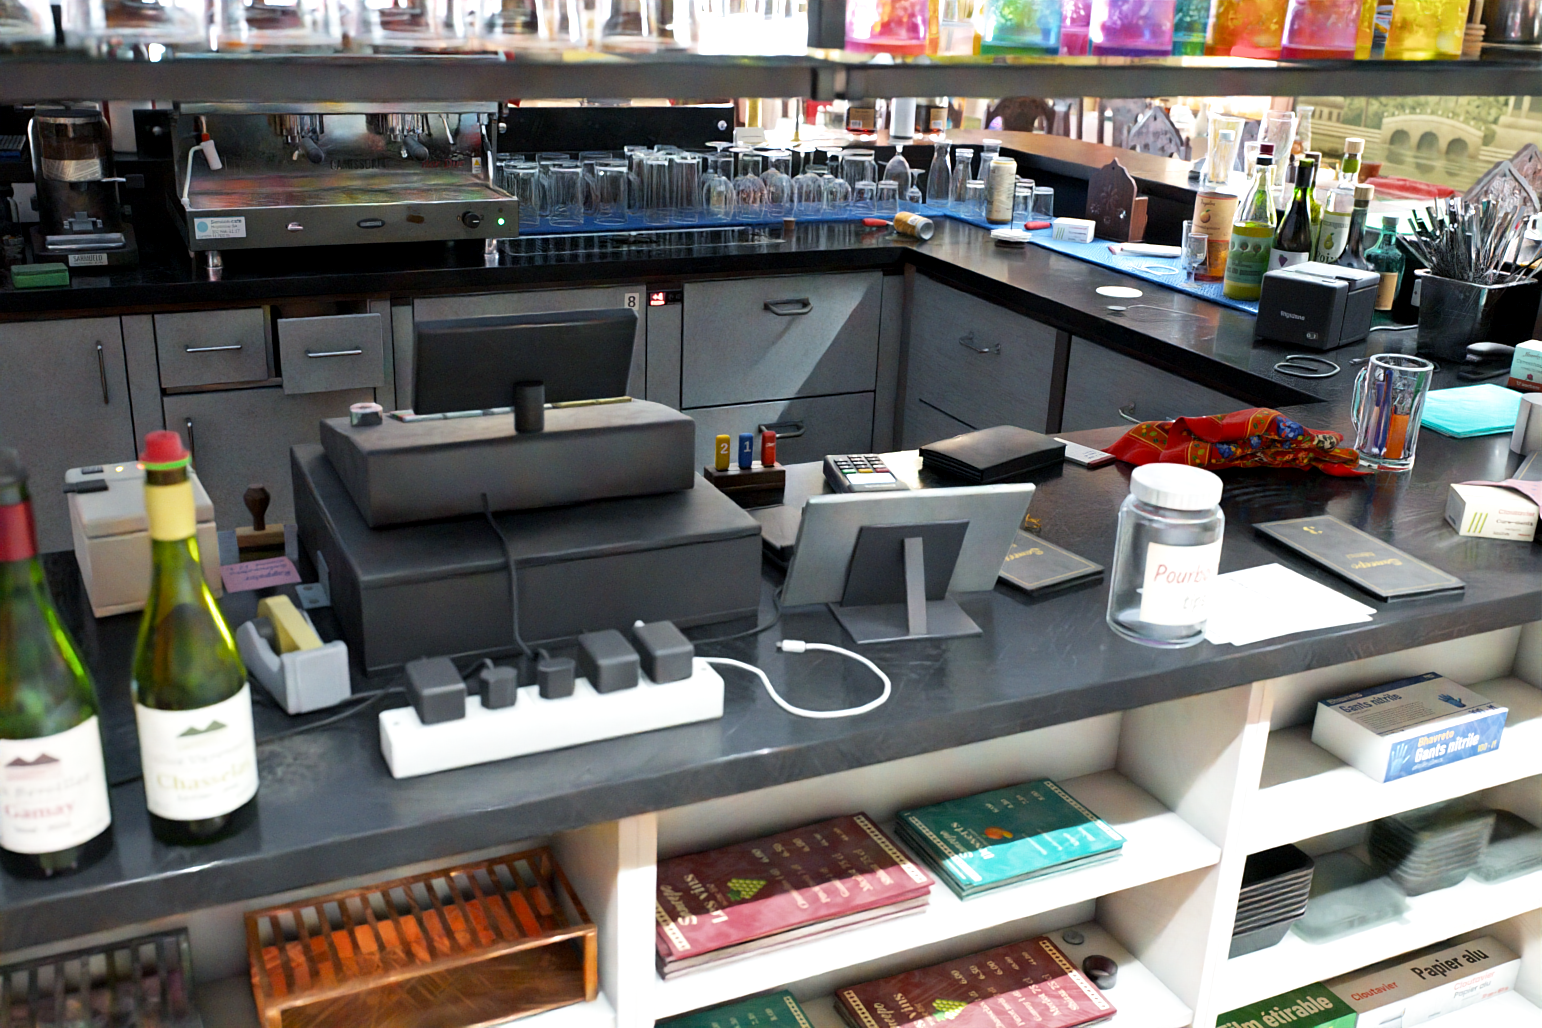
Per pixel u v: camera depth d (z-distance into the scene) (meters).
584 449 1.537
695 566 1.517
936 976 1.800
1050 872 1.641
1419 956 2.305
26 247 3.190
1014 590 1.663
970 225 3.925
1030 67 1.194
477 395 1.514
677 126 3.894
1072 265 3.462
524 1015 1.392
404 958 1.459
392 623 1.394
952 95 1.172
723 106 3.931
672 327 3.459
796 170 4.104
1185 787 1.758
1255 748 1.671
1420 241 2.739
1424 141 7.434
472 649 1.440
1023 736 1.790
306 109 3.052
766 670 1.455
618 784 1.253
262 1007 1.385
